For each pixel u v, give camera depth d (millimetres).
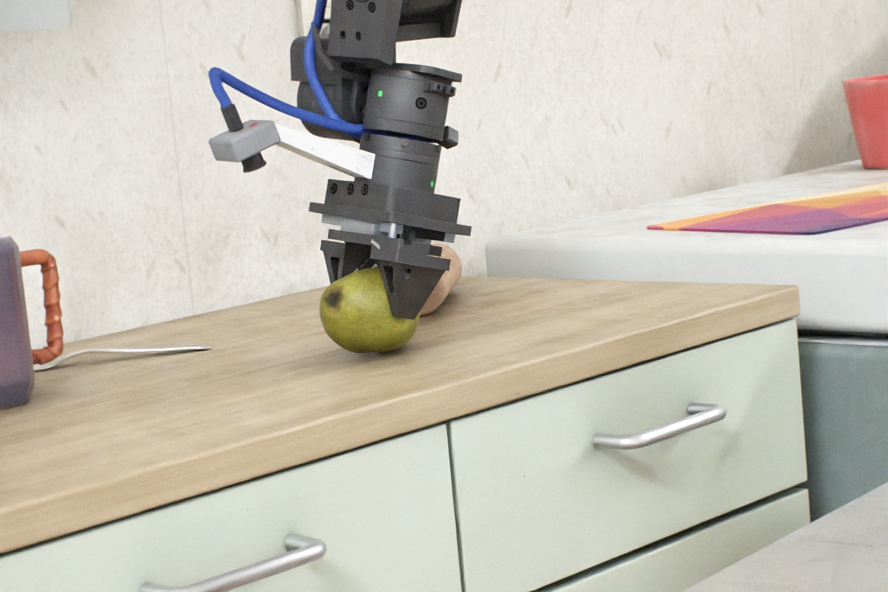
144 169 1740
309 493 1251
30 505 1100
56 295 1434
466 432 1350
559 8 2120
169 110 1758
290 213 1861
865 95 2205
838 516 1356
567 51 2131
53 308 1435
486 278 1828
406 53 1962
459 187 2020
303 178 1871
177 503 1179
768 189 2124
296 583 1246
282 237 1855
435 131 1443
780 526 1613
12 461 1210
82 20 1690
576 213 2149
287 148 1423
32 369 1399
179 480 1173
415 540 1319
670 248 1775
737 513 1583
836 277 1664
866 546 1279
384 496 1297
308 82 1489
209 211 1793
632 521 1479
